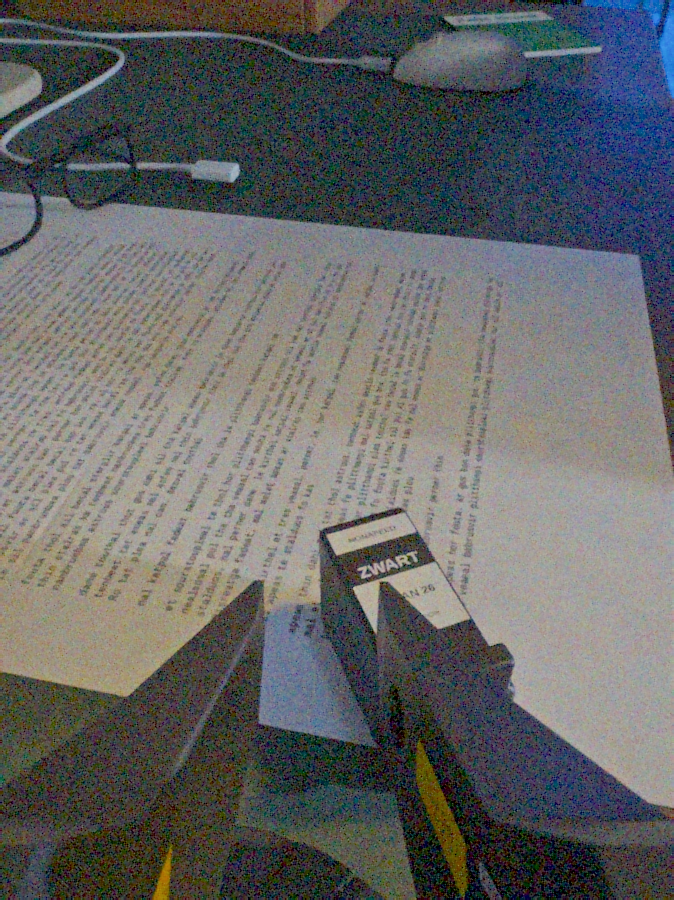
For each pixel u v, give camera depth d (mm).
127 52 686
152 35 723
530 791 72
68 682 215
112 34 720
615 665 219
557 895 55
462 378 322
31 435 293
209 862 92
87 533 256
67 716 208
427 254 403
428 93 603
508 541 254
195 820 84
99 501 267
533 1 2306
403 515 202
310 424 299
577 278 385
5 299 368
